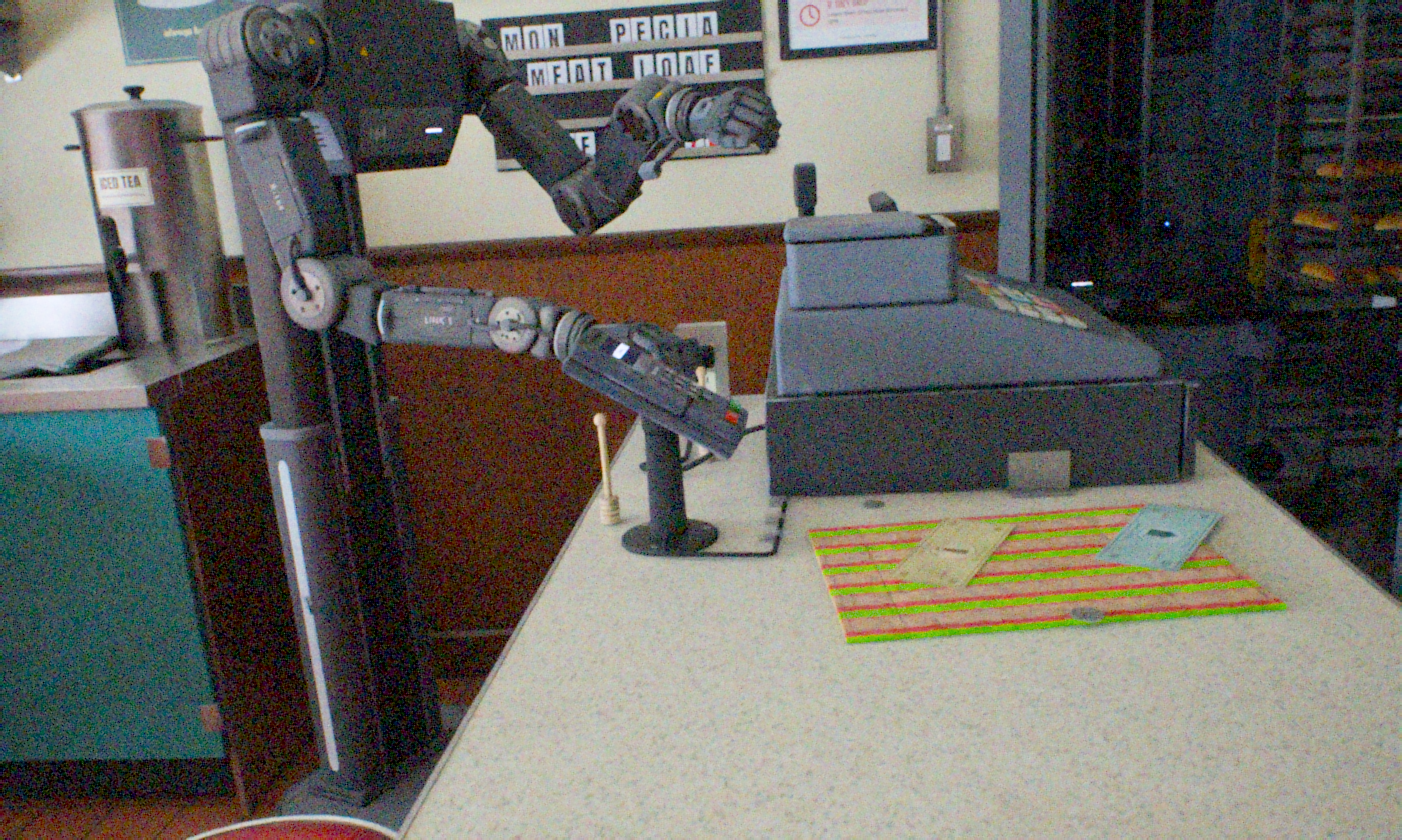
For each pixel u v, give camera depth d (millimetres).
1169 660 768
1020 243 2441
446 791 671
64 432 2074
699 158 2451
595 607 920
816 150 2435
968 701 733
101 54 2503
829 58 2384
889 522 1068
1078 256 8294
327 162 1543
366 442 1815
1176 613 829
